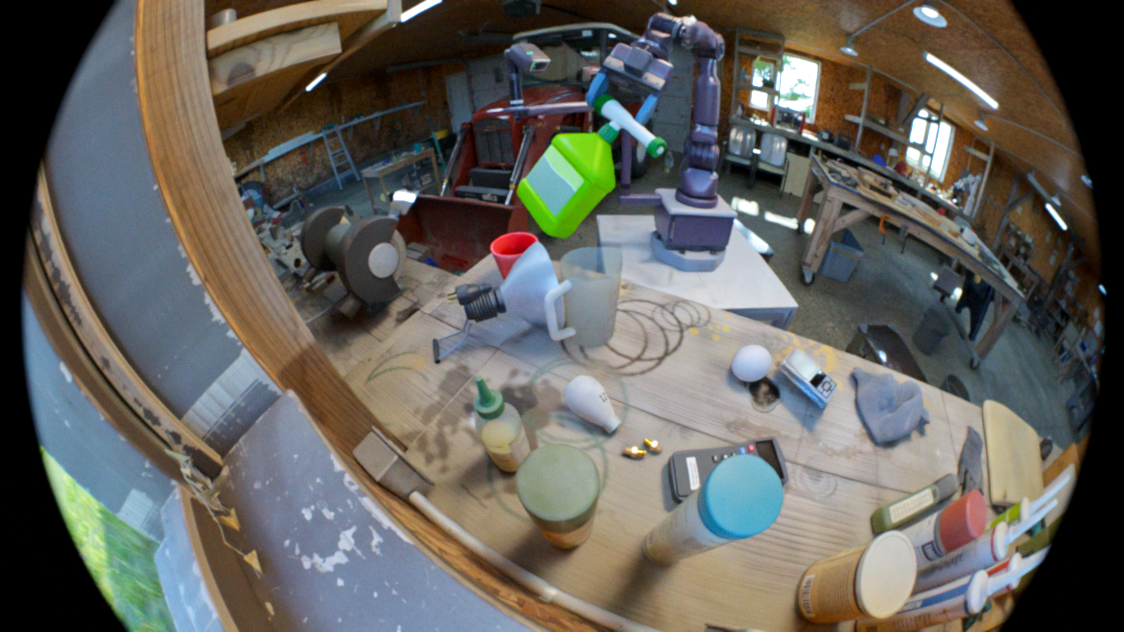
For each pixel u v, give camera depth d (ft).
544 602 0.775
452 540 0.990
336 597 0.263
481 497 1.207
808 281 6.985
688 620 0.729
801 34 7.438
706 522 0.504
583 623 0.680
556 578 0.929
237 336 0.454
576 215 1.510
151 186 0.179
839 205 5.320
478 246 8.476
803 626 0.544
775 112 11.594
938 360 4.369
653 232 3.103
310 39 0.497
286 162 14.666
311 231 2.810
